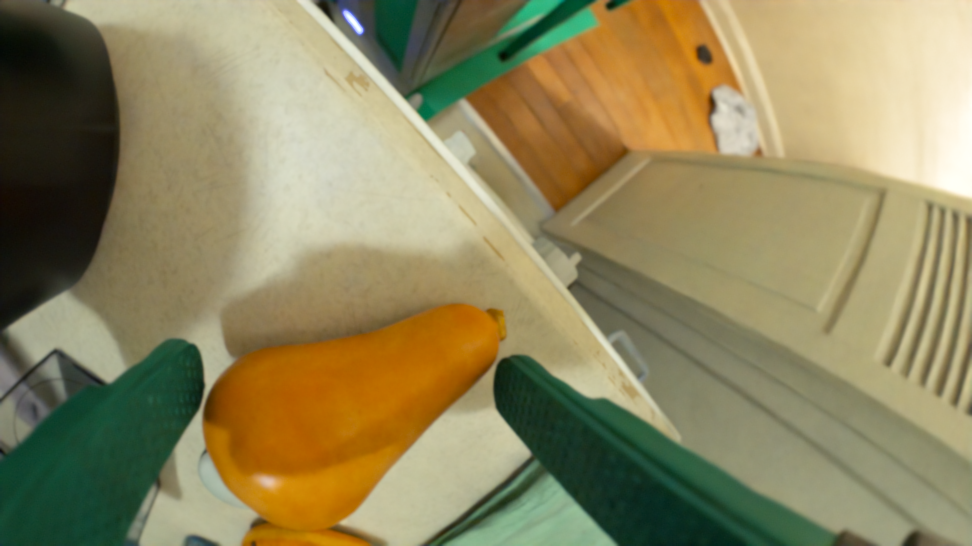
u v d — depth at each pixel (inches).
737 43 43.29
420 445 6.09
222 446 2.57
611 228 34.09
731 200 25.15
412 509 6.66
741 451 17.19
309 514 2.79
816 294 14.14
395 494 6.34
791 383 15.23
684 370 25.42
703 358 23.05
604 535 9.25
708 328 22.99
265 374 3.24
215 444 2.59
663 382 26.13
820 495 10.64
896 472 6.45
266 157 3.90
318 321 4.79
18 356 2.20
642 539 1.98
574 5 16.19
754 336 16.26
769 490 13.70
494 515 6.44
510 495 6.78
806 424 13.59
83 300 3.10
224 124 3.54
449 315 4.61
